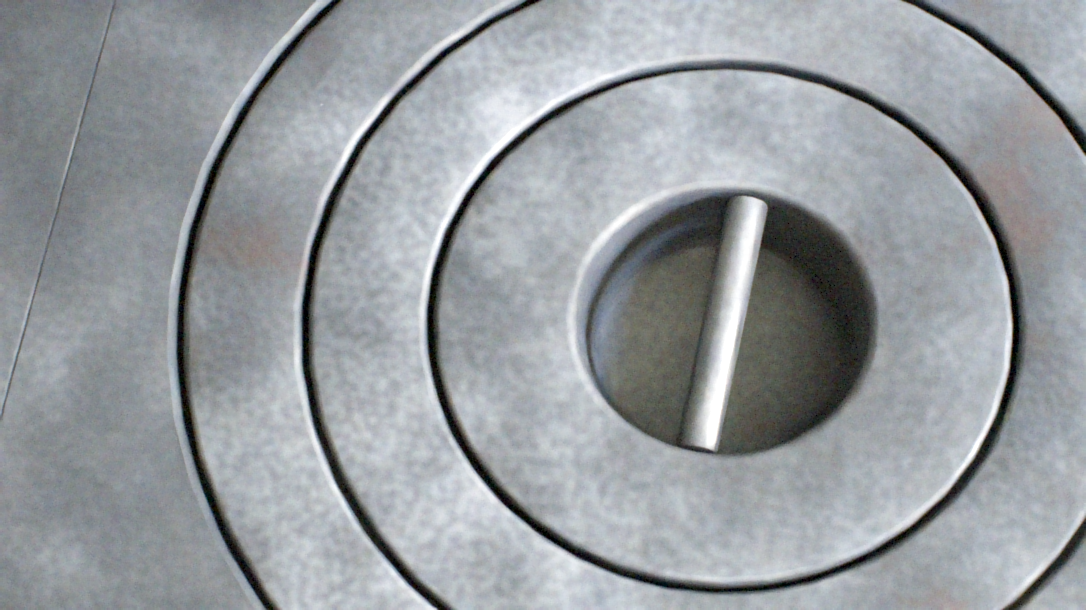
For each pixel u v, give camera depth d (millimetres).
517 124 570
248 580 555
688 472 550
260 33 576
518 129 570
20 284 564
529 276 561
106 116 573
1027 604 541
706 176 565
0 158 571
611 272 576
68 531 550
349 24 576
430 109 571
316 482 551
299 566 547
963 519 546
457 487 550
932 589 542
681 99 570
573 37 574
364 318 560
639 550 546
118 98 574
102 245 566
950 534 545
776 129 568
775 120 568
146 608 546
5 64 576
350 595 545
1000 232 561
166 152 570
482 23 577
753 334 583
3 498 552
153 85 574
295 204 567
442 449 552
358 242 564
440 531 548
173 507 551
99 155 571
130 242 565
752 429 578
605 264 571
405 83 574
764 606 542
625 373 582
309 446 553
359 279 562
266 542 549
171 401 557
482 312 559
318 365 558
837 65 571
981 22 572
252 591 547
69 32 578
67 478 553
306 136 570
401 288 561
